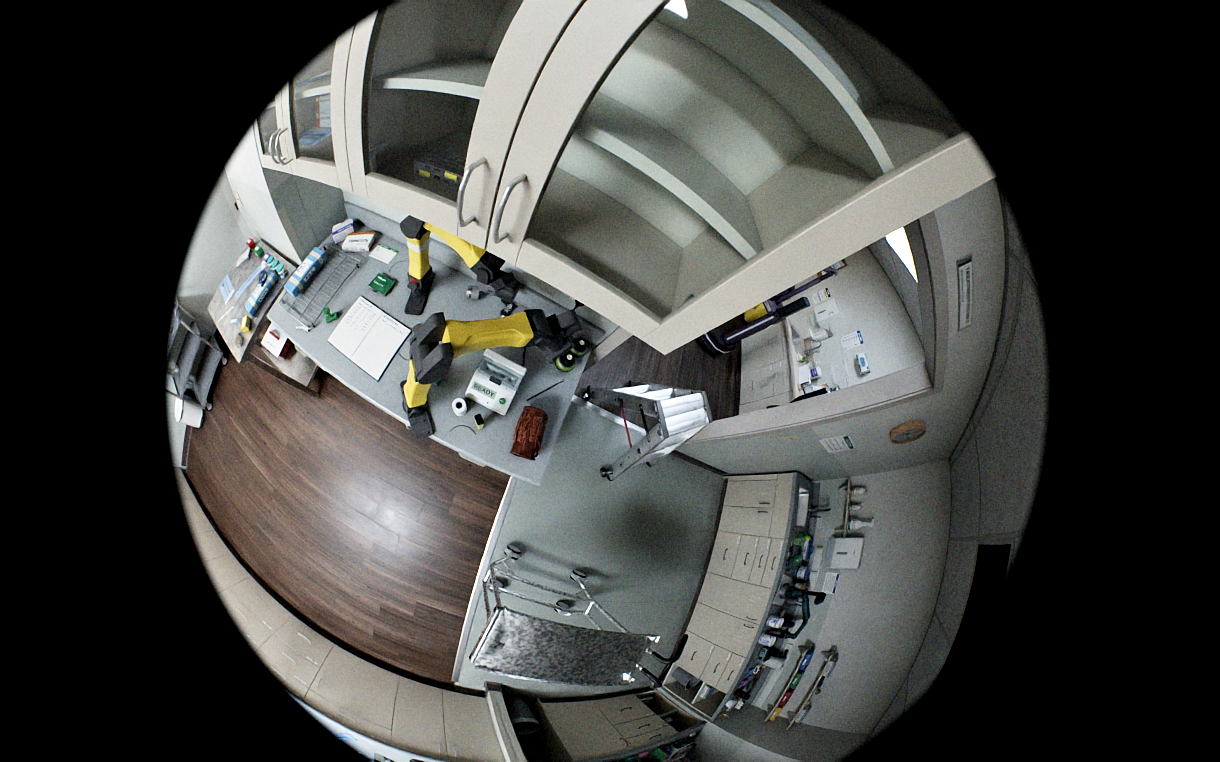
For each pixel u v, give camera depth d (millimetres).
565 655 608
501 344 493
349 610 601
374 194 218
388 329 650
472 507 1370
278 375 523
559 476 1713
